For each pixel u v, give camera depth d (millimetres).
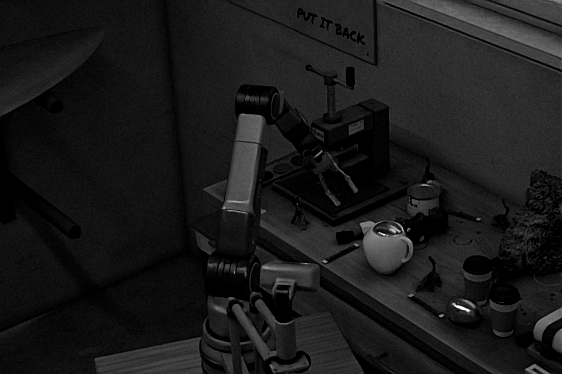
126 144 4512
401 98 3504
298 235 3184
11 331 4457
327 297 3170
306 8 3705
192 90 4435
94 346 4354
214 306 2631
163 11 4405
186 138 4586
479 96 3242
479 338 2765
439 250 3087
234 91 4209
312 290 2098
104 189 4524
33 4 4087
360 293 2964
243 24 4029
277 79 3975
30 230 4393
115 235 4628
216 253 2623
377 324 3035
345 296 3120
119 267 4693
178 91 4519
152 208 4688
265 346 2191
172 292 4622
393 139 3595
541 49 2986
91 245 4577
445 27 3261
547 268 2960
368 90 3614
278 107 2686
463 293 2920
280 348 2109
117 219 4607
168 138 4617
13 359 4312
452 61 3282
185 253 4853
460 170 3401
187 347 3001
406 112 3506
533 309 2849
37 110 4238
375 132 3319
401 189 3317
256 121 2642
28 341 4400
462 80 3275
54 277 4528
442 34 3279
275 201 3340
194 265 4774
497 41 3094
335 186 3336
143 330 4422
